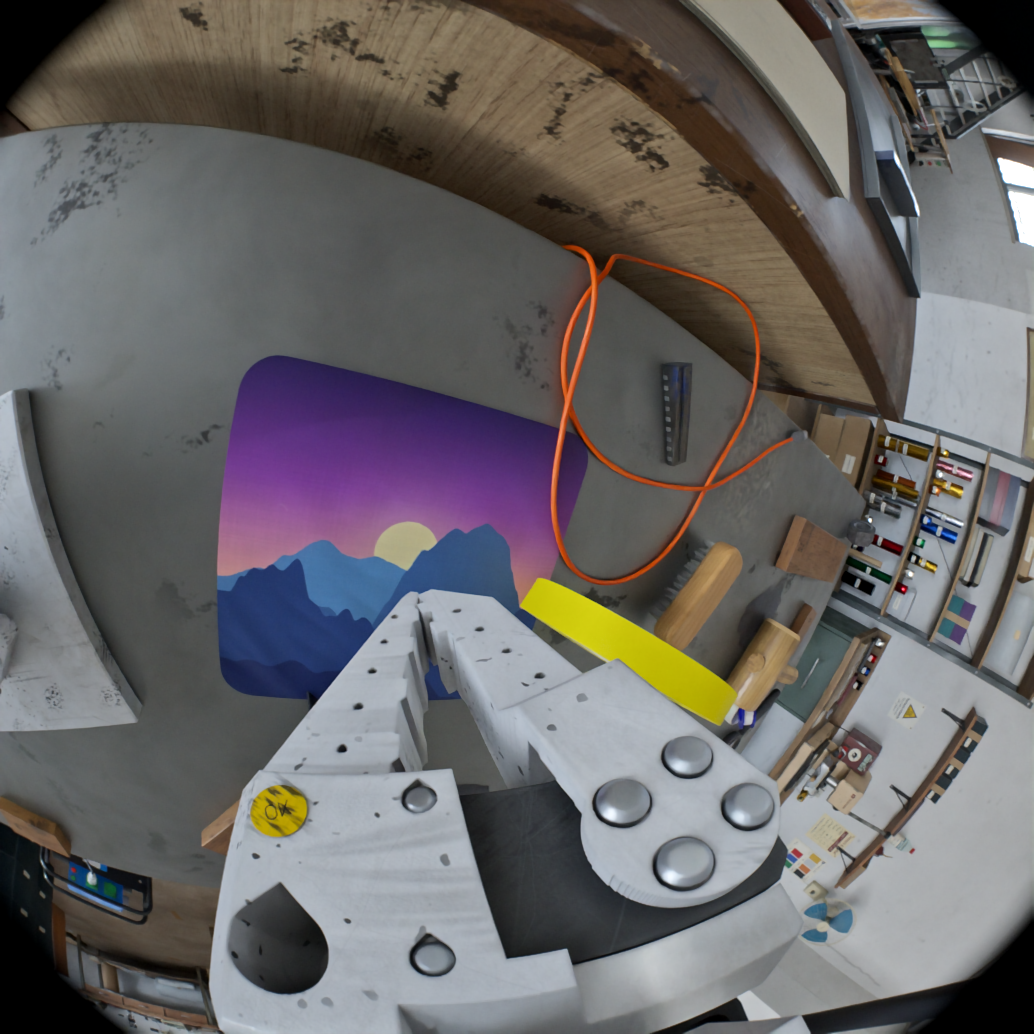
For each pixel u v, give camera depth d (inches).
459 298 7.12
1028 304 35.57
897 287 8.96
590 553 10.64
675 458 10.71
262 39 2.76
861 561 72.79
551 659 2.85
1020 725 27.54
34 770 3.96
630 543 11.24
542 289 7.79
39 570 3.87
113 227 3.42
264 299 5.52
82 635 4.61
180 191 3.90
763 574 16.20
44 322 3.20
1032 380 34.13
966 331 49.21
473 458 8.21
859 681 64.00
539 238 7.36
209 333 5.23
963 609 42.93
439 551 8.50
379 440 7.23
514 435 8.47
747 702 16.19
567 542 10.16
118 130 2.40
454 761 10.98
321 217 5.43
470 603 3.75
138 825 6.24
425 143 7.08
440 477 8.01
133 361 4.62
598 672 2.17
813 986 28.46
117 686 5.27
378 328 6.65
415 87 4.94
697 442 11.33
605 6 2.51
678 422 10.18
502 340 7.79
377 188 5.65
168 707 6.44
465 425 7.91
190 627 6.42
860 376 10.79
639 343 9.31
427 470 7.84
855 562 69.27
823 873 52.92
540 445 8.83
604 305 8.55
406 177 5.79
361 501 7.42
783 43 3.47
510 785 2.60
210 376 5.48
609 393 9.36
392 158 7.92
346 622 7.98
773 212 5.78
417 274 6.61
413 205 6.07
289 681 7.71
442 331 7.20
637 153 5.87
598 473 9.94
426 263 6.61
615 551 11.06
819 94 4.39
